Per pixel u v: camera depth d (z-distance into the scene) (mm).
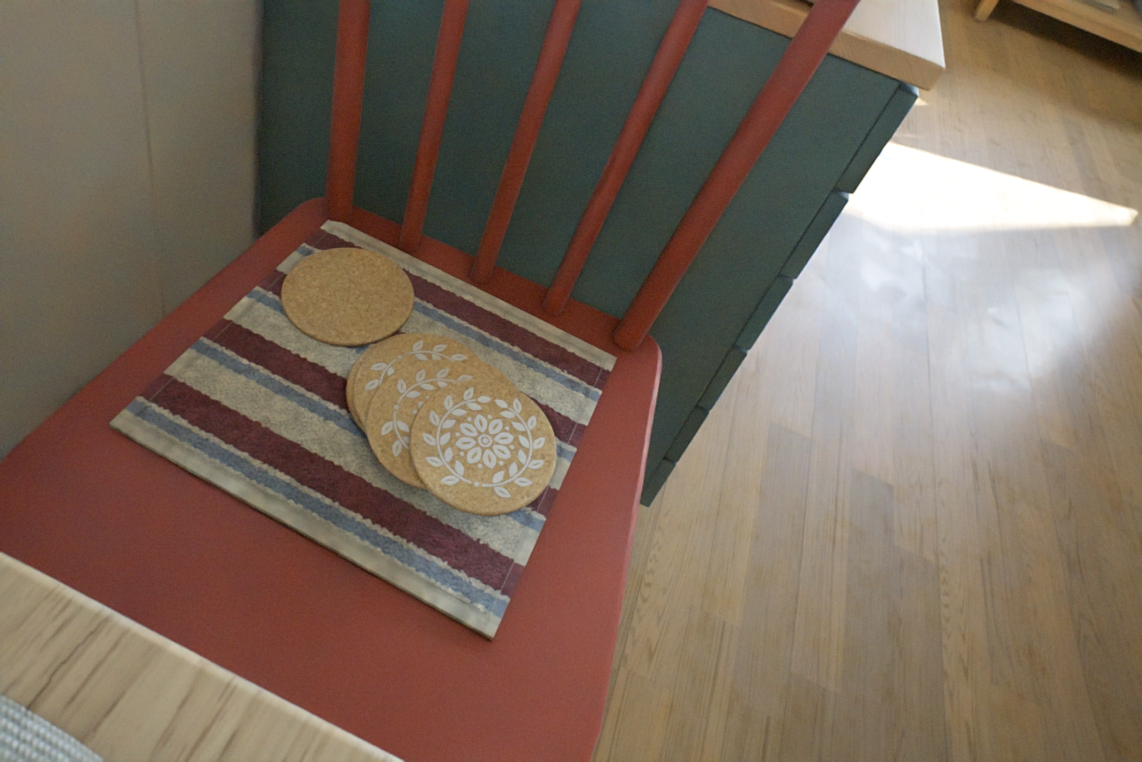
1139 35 2732
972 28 2792
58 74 561
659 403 884
